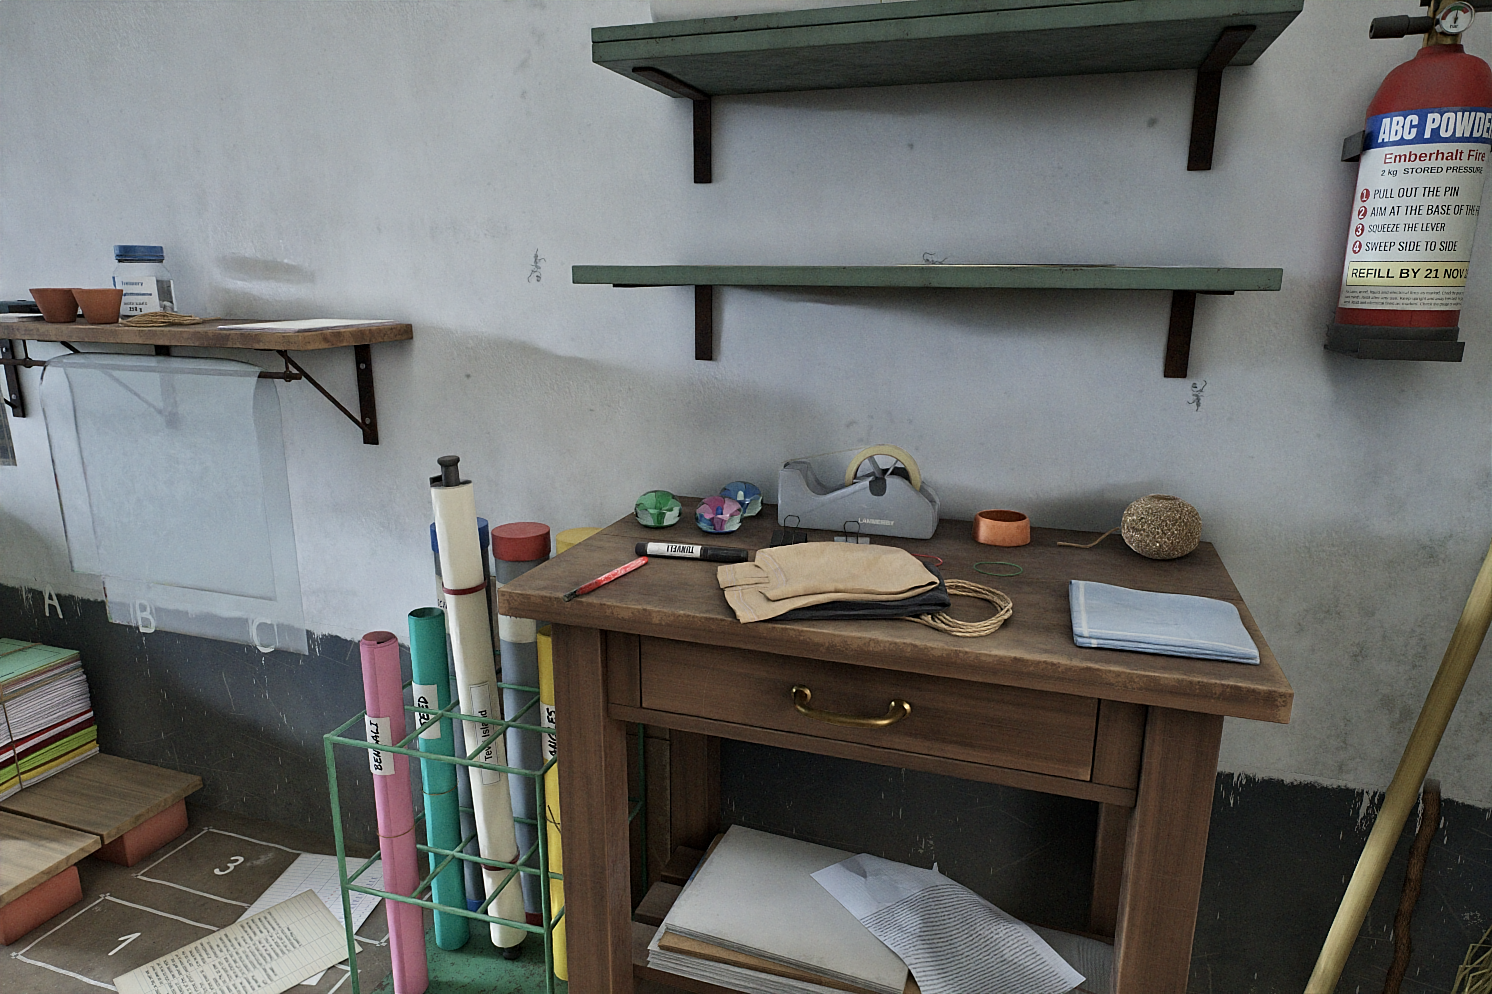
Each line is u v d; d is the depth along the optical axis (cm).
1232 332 109.2
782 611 87.2
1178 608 89.2
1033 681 80.3
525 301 138.3
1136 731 83.2
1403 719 112.7
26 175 164.5
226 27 144.3
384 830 127.5
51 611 188.8
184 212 155.0
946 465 123.6
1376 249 93.4
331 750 122.8
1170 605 89.7
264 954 146.4
